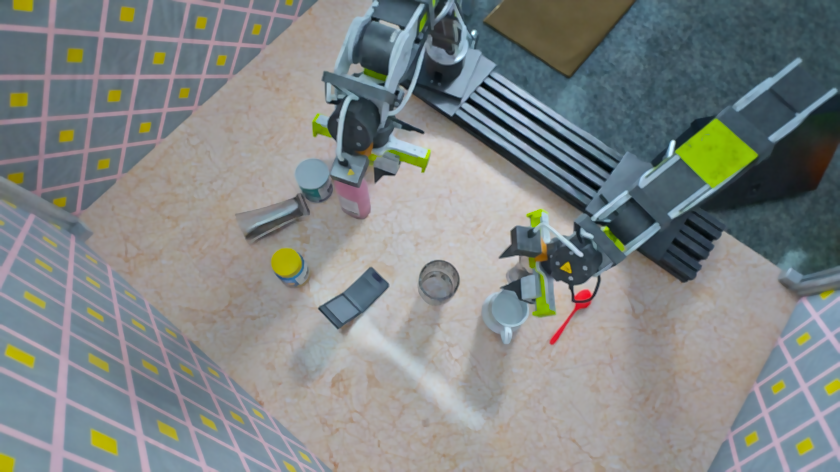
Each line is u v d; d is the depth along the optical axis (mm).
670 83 2131
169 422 540
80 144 927
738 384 954
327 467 885
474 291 1003
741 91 2126
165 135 1097
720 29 2233
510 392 941
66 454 355
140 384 573
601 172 1053
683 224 1018
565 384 948
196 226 1036
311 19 1219
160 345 775
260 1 1075
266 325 972
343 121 553
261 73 1164
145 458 433
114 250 1015
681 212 671
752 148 592
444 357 959
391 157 697
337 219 1048
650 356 968
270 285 998
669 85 2128
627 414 932
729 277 1024
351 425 915
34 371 422
